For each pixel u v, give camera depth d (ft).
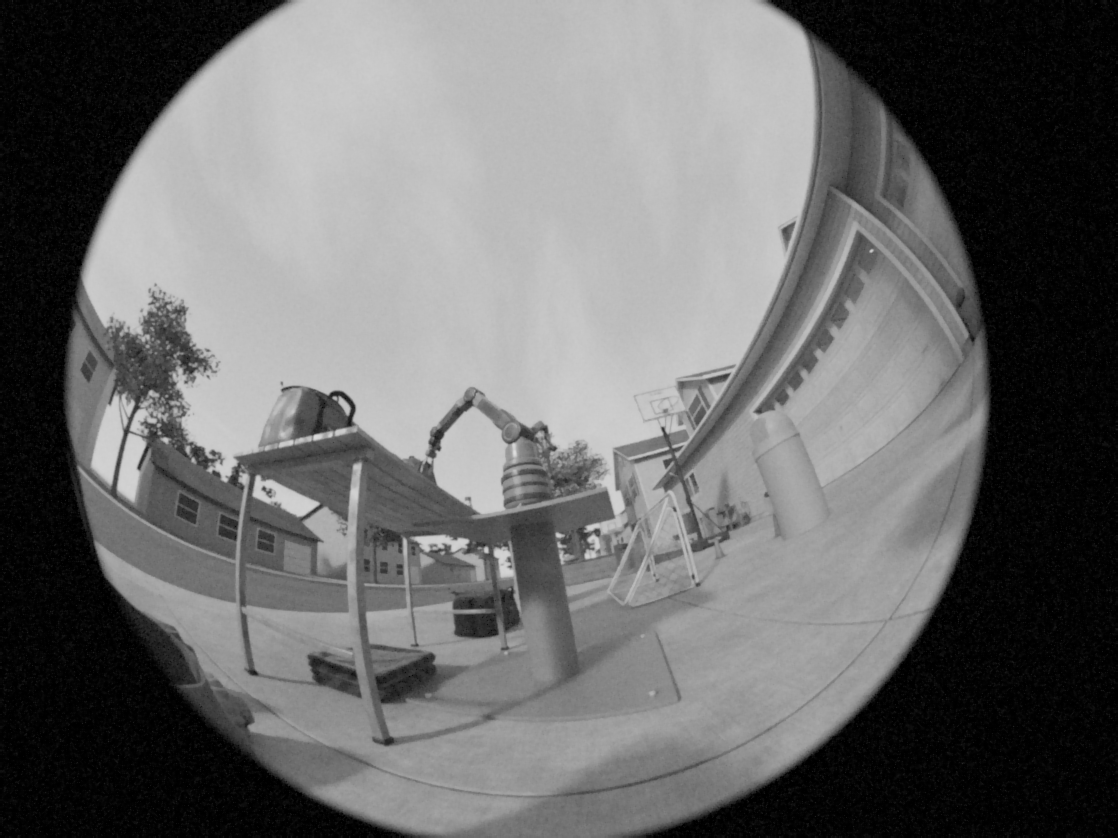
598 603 6.304
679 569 8.542
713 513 19.376
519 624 5.121
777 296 11.636
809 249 8.696
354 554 1.334
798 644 0.734
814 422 11.901
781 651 0.802
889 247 3.425
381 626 4.567
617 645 2.428
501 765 0.515
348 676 1.214
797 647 0.710
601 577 15.703
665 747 0.445
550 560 2.510
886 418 5.927
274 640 1.703
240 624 0.925
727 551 7.975
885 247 3.671
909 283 3.052
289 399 2.158
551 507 2.202
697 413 34.760
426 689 1.526
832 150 3.690
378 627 4.405
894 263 3.458
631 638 2.553
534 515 2.374
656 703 0.916
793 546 3.489
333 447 1.729
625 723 0.813
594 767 0.431
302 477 2.128
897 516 0.972
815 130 3.444
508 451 3.313
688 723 0.586
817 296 9.419
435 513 3.379
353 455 1.736
